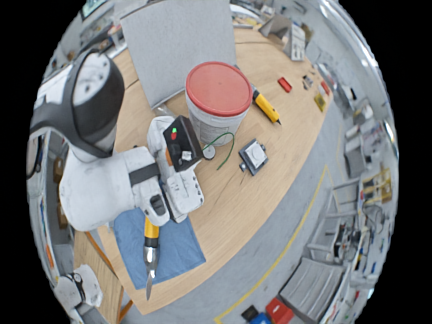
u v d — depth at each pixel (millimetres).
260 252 1116
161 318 783
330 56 2372
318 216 1308
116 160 134
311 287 636
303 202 1317
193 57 346
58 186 572
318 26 1779
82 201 78
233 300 956
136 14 134
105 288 223
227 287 992
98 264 245
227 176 355
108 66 59
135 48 210
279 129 428
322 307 333
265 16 1497
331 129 1924
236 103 249
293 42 544
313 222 1274
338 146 1852
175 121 168
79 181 79
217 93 249
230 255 305
